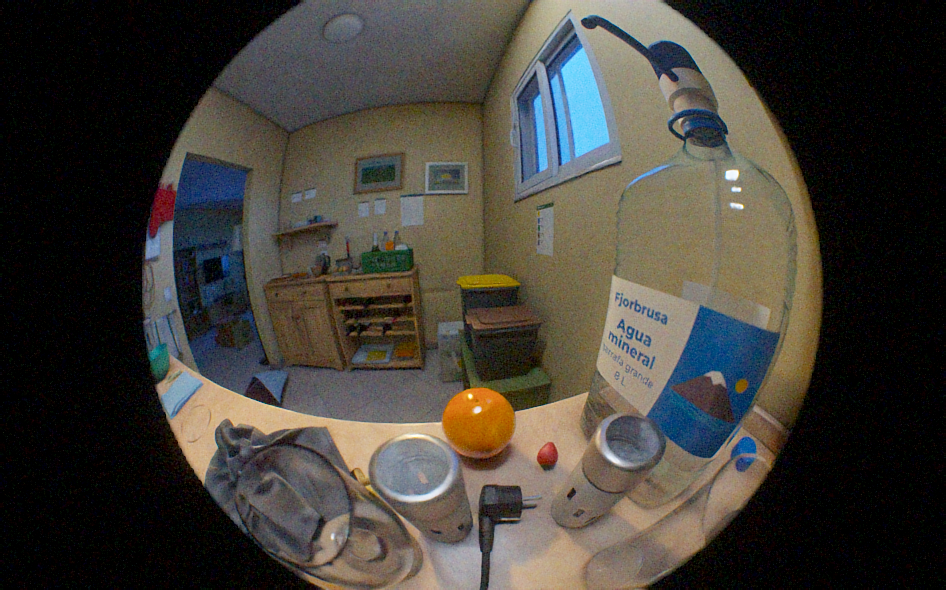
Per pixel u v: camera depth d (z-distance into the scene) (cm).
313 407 107.8
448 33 61.2
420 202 178.4
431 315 206.1
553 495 12.8
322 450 15.1
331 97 99.3
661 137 23.2
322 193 153.8
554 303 77.8
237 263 272.7
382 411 121.4
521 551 7.0
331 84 81.8
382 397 135.8
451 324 195.9
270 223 132.3
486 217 184.4
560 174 64.6
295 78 50.6
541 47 46.6
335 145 143.2
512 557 6.5
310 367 155.4
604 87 31.4
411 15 37.3
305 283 136.4
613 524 7.3
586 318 58.3
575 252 62.1
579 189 55.3
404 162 165.4
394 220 177.6
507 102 99.3
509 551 7.2
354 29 32.1
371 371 167.0
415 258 190.0
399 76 102.5
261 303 124.0
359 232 172.9
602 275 50.5
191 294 108.0
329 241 167.6
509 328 75.3
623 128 32.0
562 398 70.7
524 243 103.5
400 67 91.0
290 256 159.5
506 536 8.8
